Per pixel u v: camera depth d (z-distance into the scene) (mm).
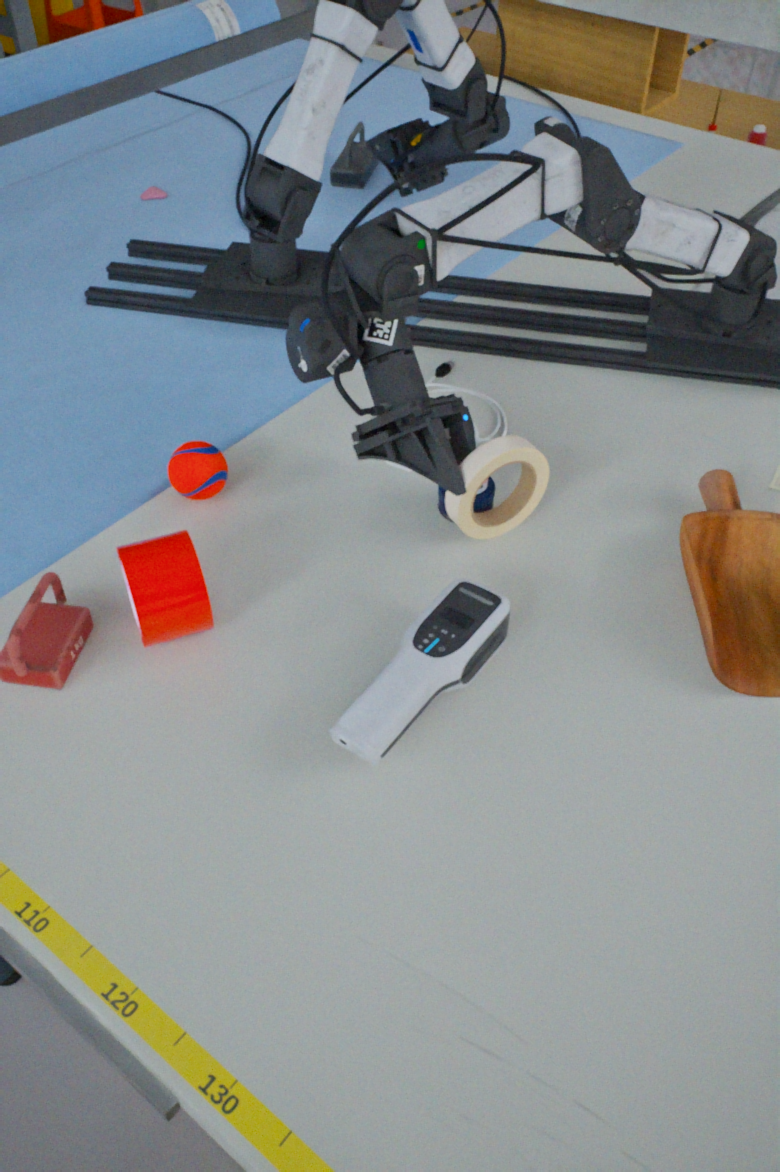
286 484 1133
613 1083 681
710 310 1284
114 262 1457
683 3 2008
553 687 924
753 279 1211
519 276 1475
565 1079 682
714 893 779
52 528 1079
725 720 897
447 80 1417
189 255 1486
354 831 816
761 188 1685
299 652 954
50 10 4373
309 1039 700
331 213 1621
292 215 1317
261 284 1380
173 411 1232
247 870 792
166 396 1255
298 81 1288
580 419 1222
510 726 892
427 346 1333
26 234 1564
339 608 995
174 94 1991
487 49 2886
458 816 826
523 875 789
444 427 1032
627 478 1141
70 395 1256
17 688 923
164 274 1433
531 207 995
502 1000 720
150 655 951
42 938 752
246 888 781
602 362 1293
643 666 942
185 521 1088
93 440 1190
